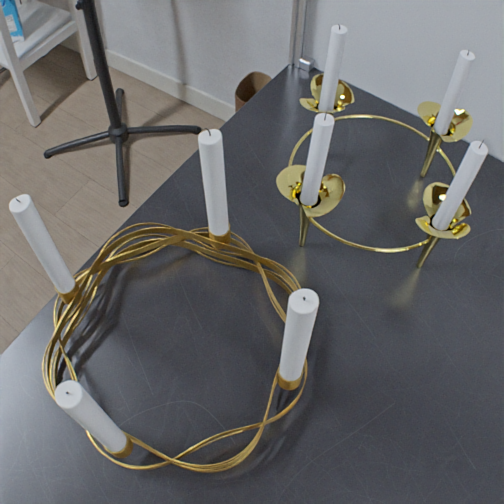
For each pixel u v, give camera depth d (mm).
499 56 648
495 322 629
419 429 559
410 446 549
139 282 652
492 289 653
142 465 534
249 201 720
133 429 555
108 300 638
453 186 532
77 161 1796
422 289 653
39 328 615
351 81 849
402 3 681
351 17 752
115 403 570
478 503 510
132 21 1791
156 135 1862
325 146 523
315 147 525
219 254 643
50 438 544
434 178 748
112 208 1691
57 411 561
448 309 638
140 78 2010
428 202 584
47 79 2038
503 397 577
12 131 1880
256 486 526
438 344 614
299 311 391
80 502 507
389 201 724
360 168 754
